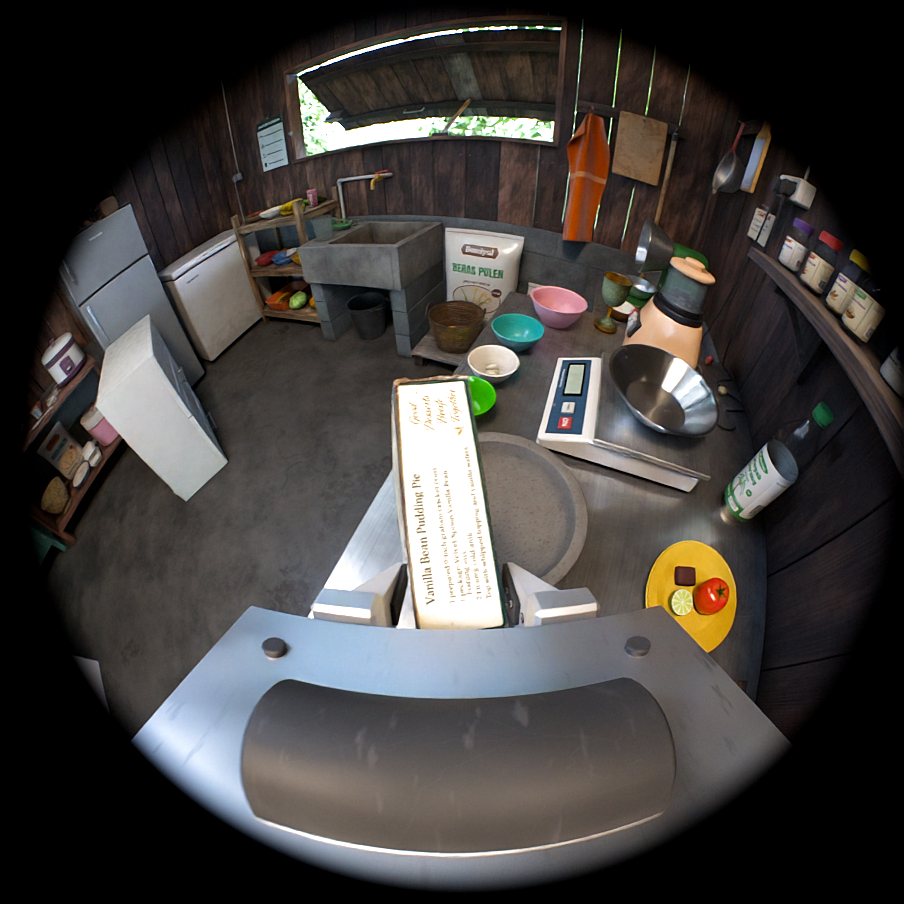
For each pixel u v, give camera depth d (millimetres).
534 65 816
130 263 958
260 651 52
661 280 1008
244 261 1795
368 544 440
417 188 1471
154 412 970
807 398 371
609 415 492
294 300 2020
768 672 262
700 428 435
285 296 2161
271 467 1455
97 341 990
